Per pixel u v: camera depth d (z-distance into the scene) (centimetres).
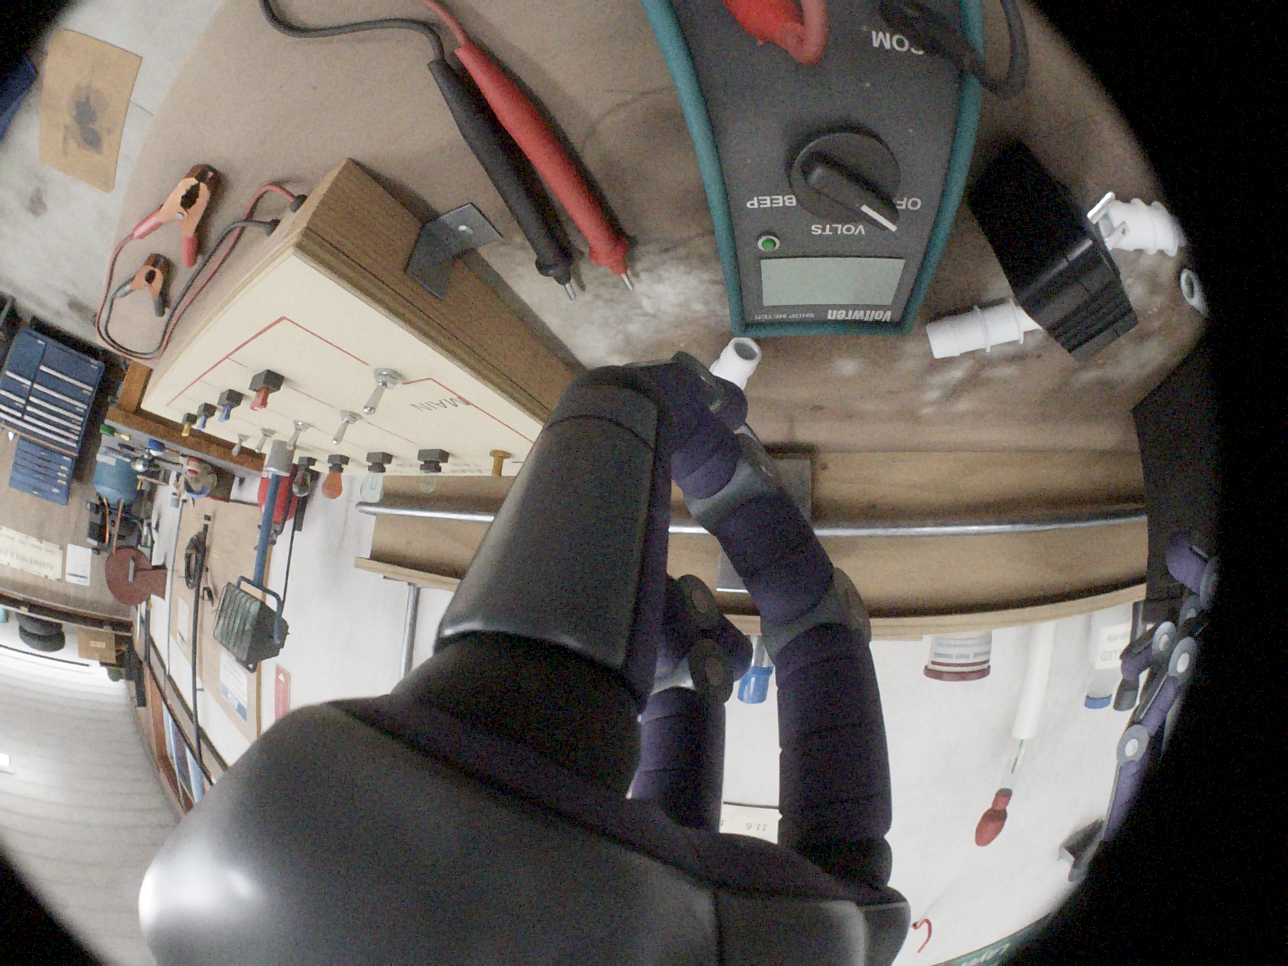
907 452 32.6
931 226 7.7
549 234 15.2
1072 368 11.6
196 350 18.0
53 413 162.3
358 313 14.7
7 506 131.1
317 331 16.2
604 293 20.1
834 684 6.1
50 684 165.6
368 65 8.1
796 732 6.0
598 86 9.1
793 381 25.3
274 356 18.8
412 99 9.7
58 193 53.7
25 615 129.1
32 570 151.3
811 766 5.2
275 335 16.6
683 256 16.5
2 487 126.3
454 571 54.6
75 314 148.1
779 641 8.0
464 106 9.4
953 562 27.4
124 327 23.6
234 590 69.0
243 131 9.5
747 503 8.7
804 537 8.2
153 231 13.6
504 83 8.7
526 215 14.0
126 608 244.1
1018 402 18.1
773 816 38.8
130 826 98.2
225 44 5.3
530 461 5.7
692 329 22.0
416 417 26.7
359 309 14.4
